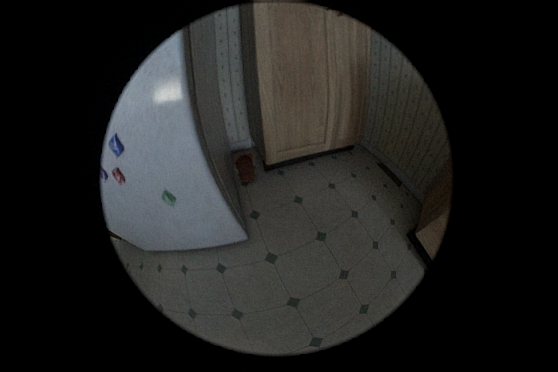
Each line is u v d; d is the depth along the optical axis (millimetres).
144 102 61
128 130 62
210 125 268
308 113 559
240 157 653
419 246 193
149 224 188
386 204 507
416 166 435
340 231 461
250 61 369
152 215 180
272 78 383
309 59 338
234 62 500
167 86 72
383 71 364
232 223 322
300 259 393
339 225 485
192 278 276
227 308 205
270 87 406
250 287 299
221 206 265
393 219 416
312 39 246
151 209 170
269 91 418
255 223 530
